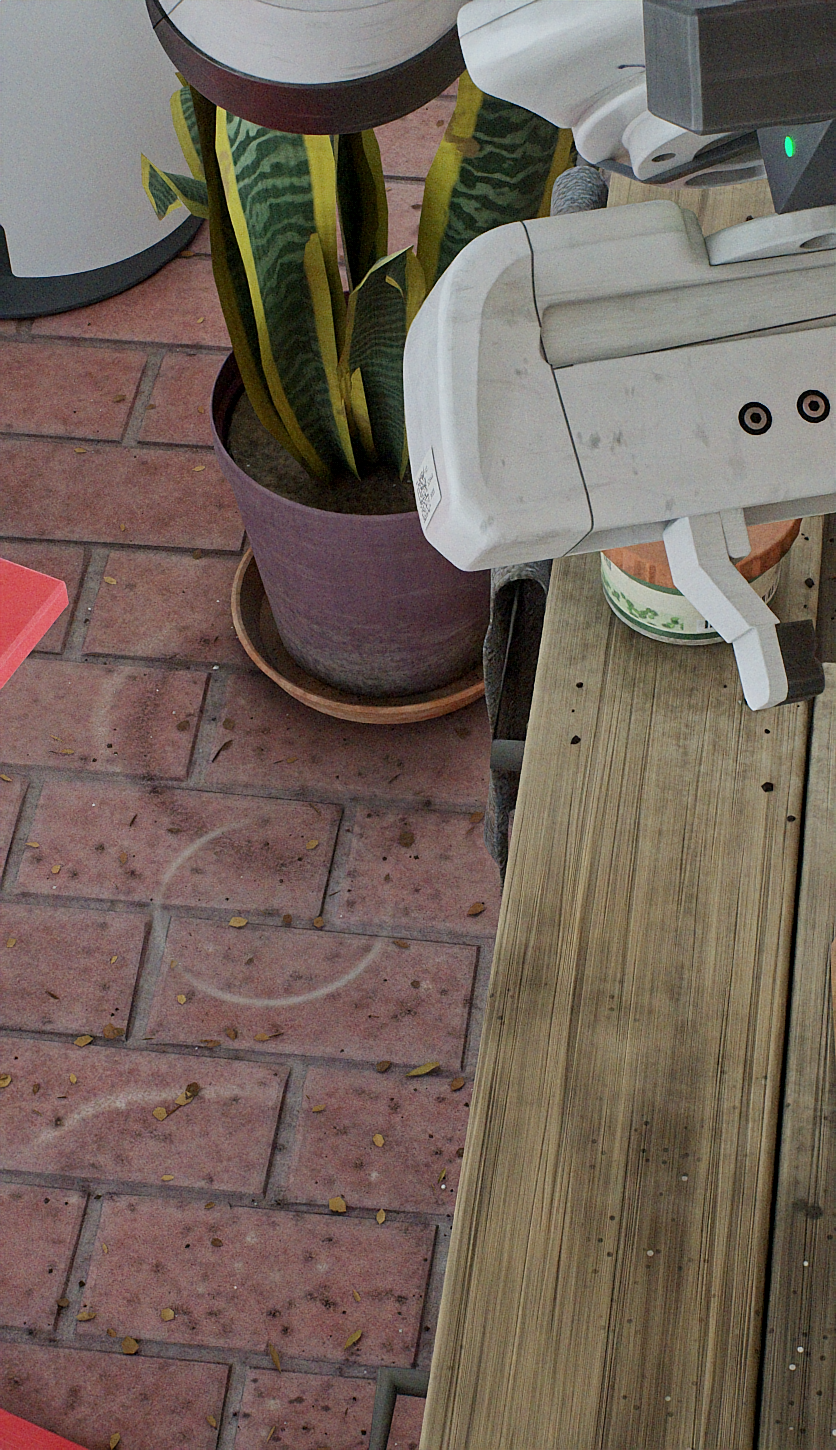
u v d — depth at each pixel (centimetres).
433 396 74.6
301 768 215.9
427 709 215.3
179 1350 187.6
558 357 75.1
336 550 204.5
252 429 210.2
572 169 132.9
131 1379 186.2
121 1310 189.2
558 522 74.2
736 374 75.7
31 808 214.7
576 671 103.6
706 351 75.7
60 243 244.3
